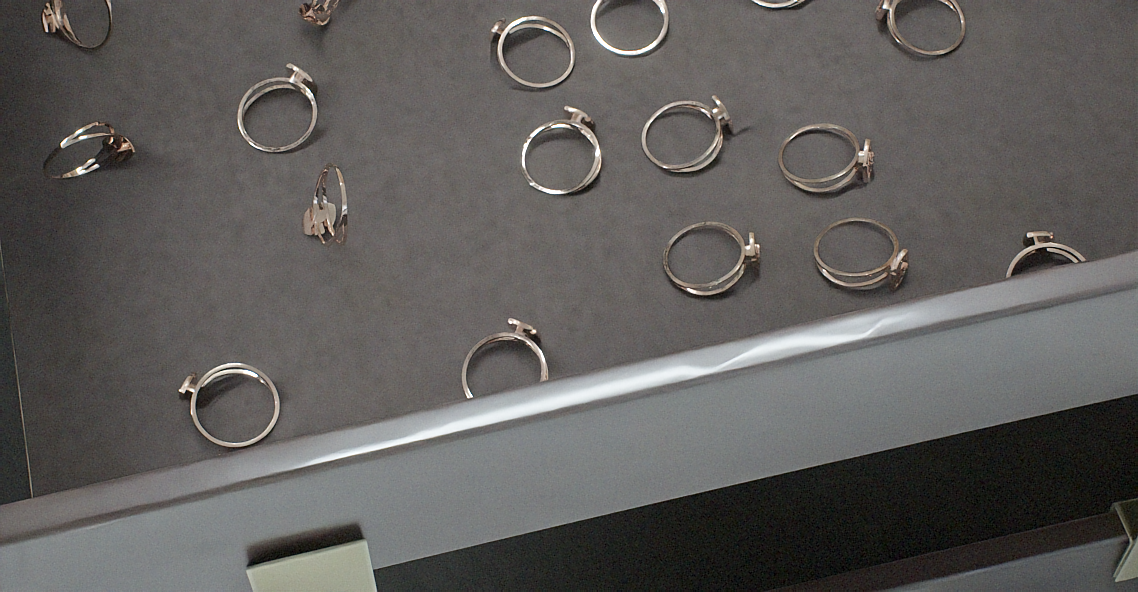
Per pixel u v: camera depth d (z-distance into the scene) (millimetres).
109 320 442
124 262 450
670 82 474
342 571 408
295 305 443
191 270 448
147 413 430
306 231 451
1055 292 394
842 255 448
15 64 479
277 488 378
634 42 480
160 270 448
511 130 467
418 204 457
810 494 563
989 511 560
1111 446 570
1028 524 558
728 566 552
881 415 416
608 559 554
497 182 460
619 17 484
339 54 479
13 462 407
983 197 456
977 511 560
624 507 423
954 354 401
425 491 394
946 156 461
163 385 433
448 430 380
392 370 434
